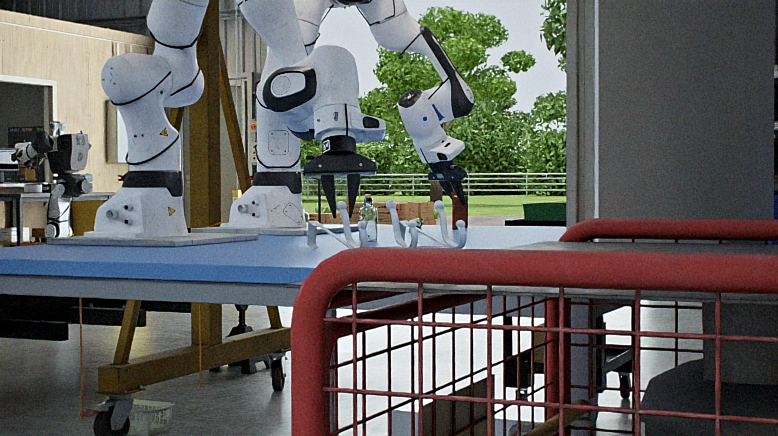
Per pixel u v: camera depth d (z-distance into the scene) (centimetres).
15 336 511.5
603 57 170.3
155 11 258.3
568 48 169.9
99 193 1104.9
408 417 276.8
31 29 1120.0
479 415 136.6
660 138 202.0
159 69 260.7
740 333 129.4
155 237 260.5
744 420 84.3
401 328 849.0
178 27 258.0
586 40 168.8
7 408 558.5
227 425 516.7
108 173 1225.3
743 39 274.5
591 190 169.1
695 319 895.0
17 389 609.2
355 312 95.9
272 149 309.3
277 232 297.2
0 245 1084.8
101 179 1215.1
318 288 95.8
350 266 94.5
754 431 125.6
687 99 221.0
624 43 180.5
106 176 1222.4
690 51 222.9
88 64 1195.4
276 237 286.8
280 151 309.3
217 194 537.2
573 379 172.0
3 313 526.6
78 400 577.6
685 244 154.1
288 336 597.3
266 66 316.0
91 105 1200.0
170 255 220.1
